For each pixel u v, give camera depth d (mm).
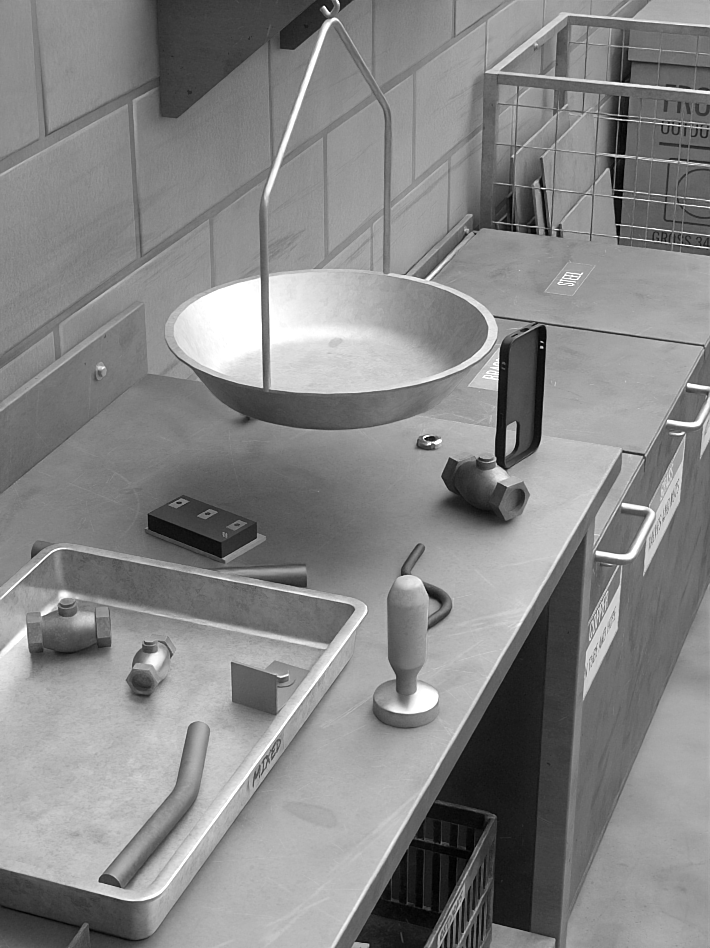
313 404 1726
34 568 1681
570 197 3610
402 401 1746
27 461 1962
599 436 2595
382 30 2854
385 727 1541
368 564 1789
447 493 1925
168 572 1682
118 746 1509
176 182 2250
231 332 1937
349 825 1422
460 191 3385
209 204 2351
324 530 1851
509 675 2267
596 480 1953
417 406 1772
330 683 1585
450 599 1713
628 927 2645
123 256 2151
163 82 2158
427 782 1473
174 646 1613
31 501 1906
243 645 1649
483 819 2193
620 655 2649
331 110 2703
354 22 2734
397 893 2480
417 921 2305
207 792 1453
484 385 2752
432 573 1774
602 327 2961
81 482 1946
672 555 2963
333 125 2725
